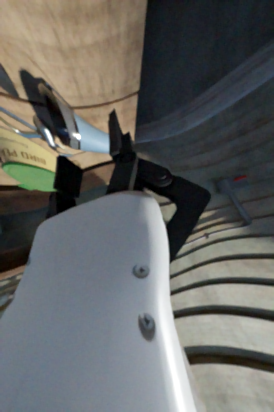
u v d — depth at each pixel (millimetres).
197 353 505
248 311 531
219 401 492
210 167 636
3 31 242
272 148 646
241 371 498
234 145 656
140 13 249
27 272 57
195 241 531
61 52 248
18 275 540
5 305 525
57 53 248
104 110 298
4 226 579
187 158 645
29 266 58
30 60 253
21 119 304
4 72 225
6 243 565
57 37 241
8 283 538
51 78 262
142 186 67
